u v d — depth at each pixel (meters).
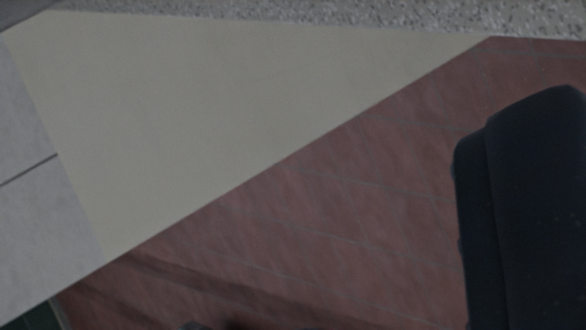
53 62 1.433
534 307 0.109
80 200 1.458
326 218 3.347
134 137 1.477
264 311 3.898
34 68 1.425
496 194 0.119
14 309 1.437
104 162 1.465
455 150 0.127
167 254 4.277
